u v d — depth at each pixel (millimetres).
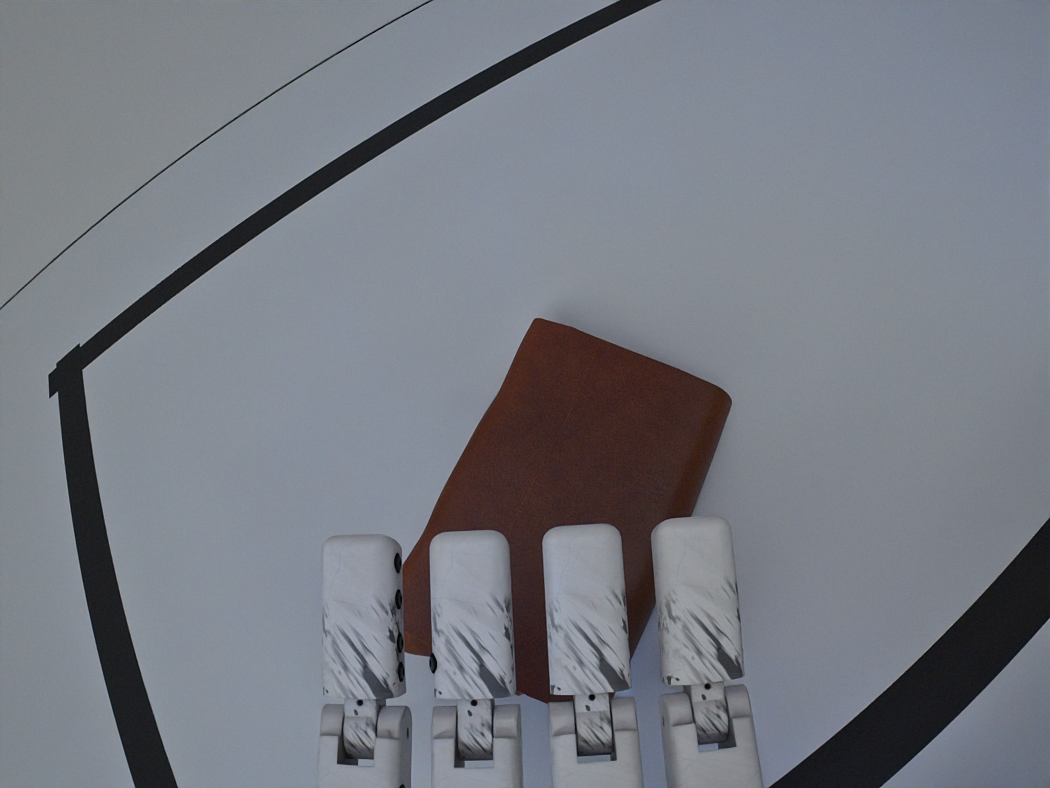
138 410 299
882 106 277
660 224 272
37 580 263
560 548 109
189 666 222
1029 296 209
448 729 101
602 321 254
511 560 188
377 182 337
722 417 207
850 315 227
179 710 213
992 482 182
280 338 296
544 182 303
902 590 175
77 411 313
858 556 185
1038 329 202
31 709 227
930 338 213
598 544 109
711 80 314
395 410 257
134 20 338
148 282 353
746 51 321
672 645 104
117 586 248
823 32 317
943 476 188
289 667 213
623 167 295
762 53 317
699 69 321
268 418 273
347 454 253
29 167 357
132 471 280
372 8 425
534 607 182
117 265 374
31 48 310
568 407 208
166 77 377
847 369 217
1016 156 243
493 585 108
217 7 364
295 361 285
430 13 431
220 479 263
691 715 100
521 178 308
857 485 196
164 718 212
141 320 335
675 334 242
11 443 320
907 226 240
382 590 108
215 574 240
